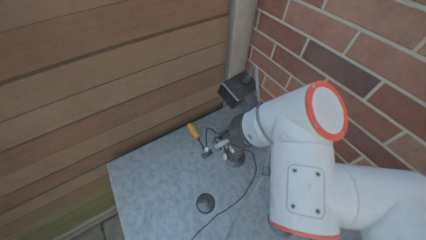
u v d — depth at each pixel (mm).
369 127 477
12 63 409
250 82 324
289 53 606
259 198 688
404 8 324
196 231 624
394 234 170
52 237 1112
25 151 590
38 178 706
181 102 848
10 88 442
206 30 636
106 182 995
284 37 595
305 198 193
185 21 570
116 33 488
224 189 710
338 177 201
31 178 686
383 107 428
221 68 825
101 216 1257
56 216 969
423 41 321
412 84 362
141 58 582
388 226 177
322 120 208
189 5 540
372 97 440
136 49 551
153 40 560
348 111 511
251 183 719
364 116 477
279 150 228
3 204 700
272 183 230
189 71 735
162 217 651
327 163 203
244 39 724
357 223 191
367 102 456
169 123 916
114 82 591
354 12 397
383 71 397
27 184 696
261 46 709
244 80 313
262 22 650
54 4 378
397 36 351
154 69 638
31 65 433
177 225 635
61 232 1129
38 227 950
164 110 825
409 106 382
